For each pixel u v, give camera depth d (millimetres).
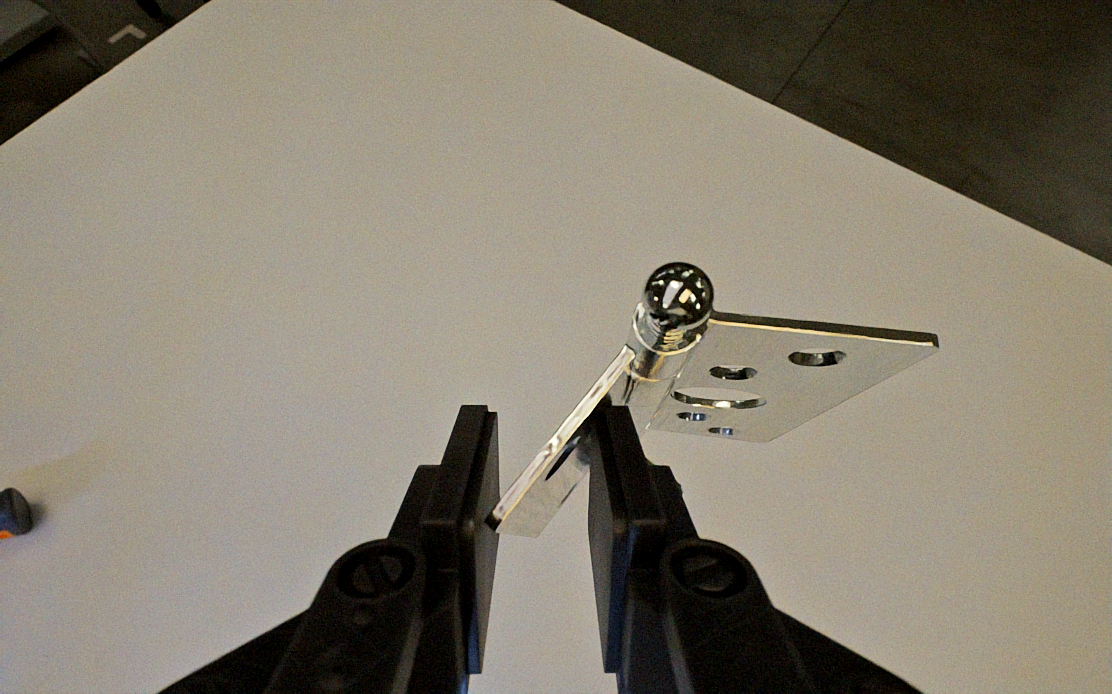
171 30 659
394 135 583
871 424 446
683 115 585
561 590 402
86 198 560
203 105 608
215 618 401
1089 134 1495
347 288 510
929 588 397
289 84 618
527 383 468
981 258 506
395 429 454
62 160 581
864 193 538
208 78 625
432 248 525
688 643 56
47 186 567
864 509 420
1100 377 457
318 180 562
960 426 444
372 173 564
